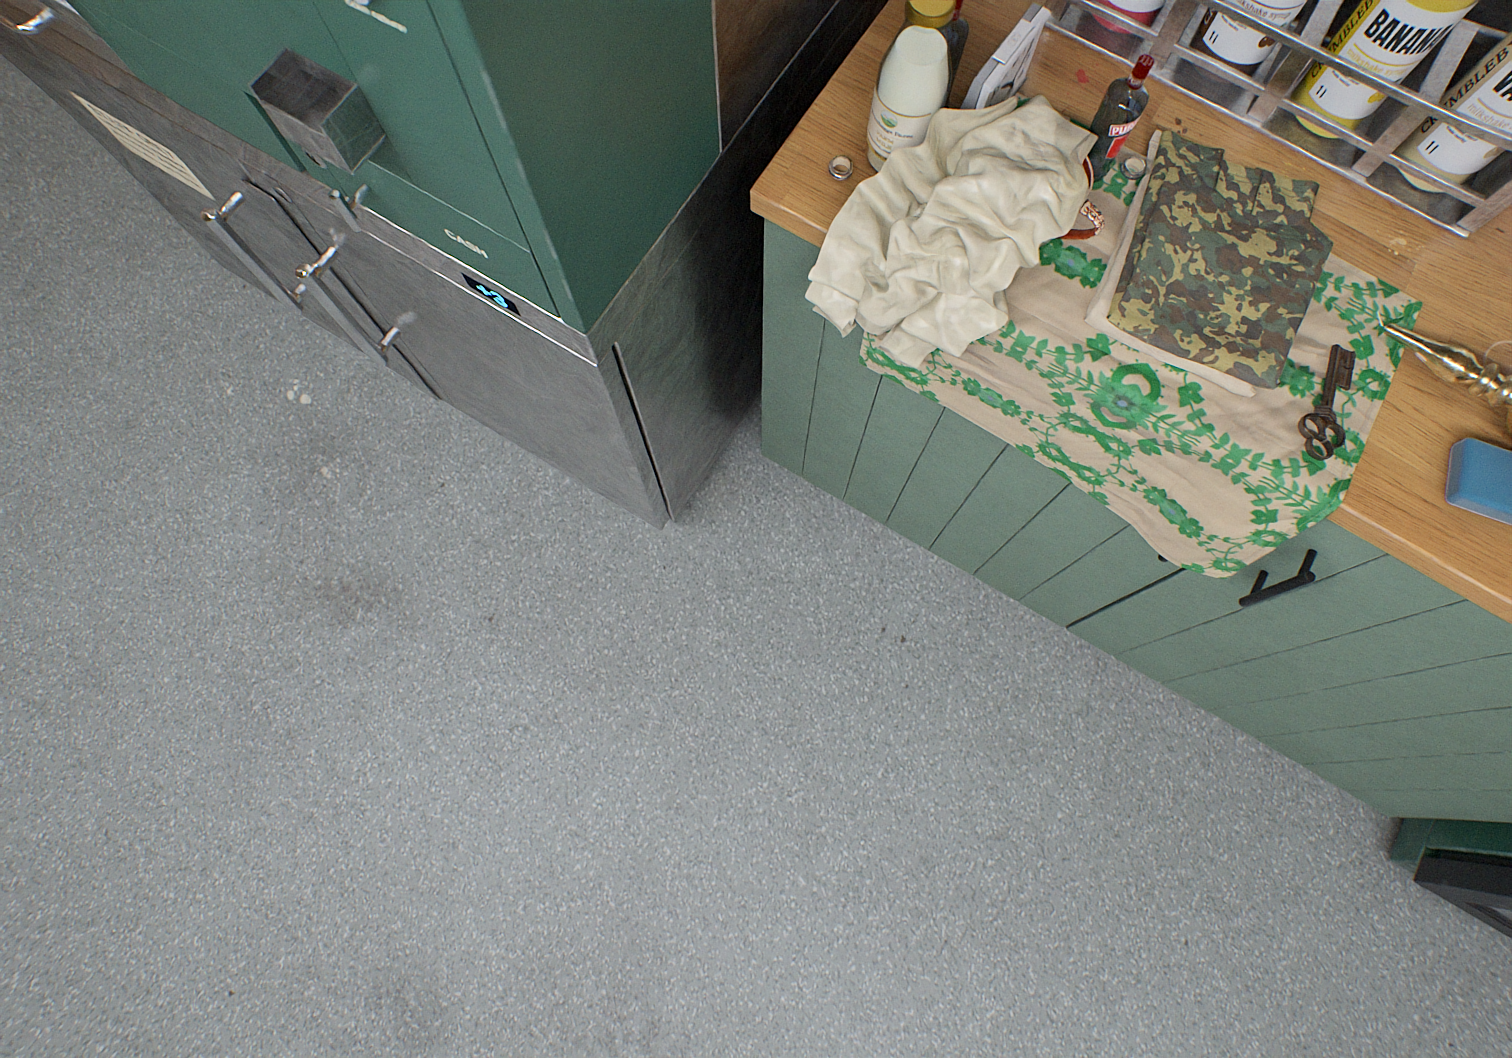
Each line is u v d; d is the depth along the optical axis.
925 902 1.586
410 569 1.741
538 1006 1.528
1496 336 0.918
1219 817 1.634
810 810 1.626
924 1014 1.534
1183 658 1.445
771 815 1.622
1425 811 1.431
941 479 1.352
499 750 1.648
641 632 1.713
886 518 1.642
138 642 1.691
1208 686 1.490
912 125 0.874
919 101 0.849
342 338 1.745
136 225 1.953
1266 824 1.631
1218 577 1.050
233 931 1.550
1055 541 1.323
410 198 0.865
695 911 1.576
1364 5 0.852
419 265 1.041
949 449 1.248
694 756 1.649
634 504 1.580
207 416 1.825
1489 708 1.048
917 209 0.915
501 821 1.613
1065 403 0.961
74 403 1.829
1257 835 1.625
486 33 0.568
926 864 1.604
